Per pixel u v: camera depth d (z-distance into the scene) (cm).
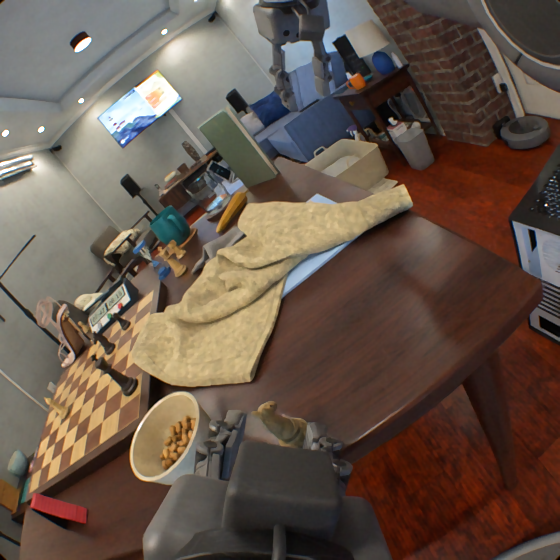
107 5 217.3
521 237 69.2
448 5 12.6
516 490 58.8
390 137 202.6
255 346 37.2
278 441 27.0
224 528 7.8
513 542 48.5
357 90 190.7
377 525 9.5
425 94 188.3
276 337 37.7
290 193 67.5
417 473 81.5
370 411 24.1
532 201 65.7
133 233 394.4
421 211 168.5
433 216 159.5
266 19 30.7
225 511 7.9
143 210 509.5
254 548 6.8
